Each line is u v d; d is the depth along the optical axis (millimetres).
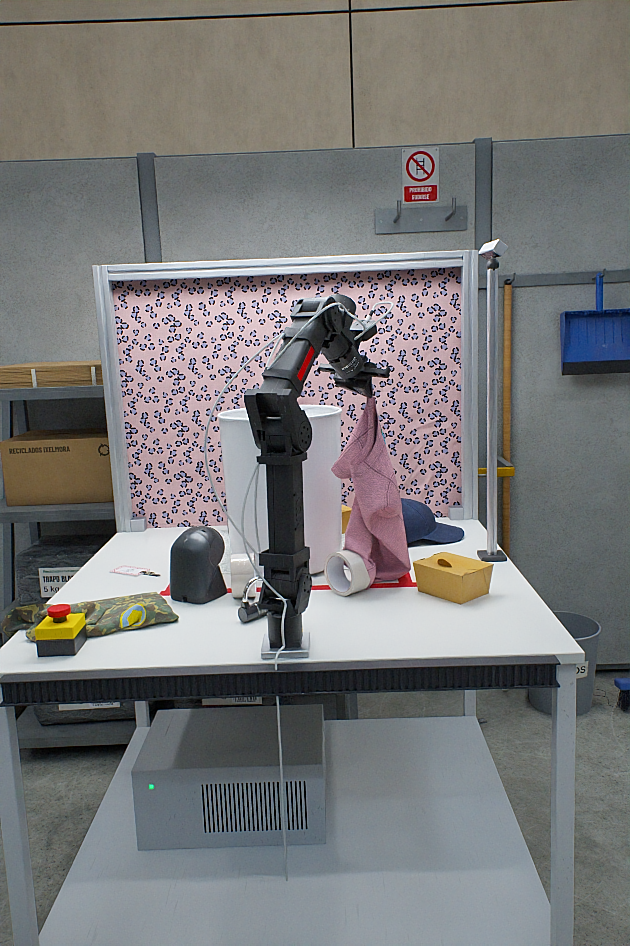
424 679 1279
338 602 1575
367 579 1598
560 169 2647
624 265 2704
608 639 2960
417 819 1831
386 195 2665
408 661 1295
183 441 2191
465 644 1347
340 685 1285
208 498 2221
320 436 1683
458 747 2129
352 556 1591
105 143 7859
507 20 7634
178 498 2222
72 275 2720
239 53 7698
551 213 2673
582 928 1791
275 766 1722
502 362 2768
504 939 1476
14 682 1284
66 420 2815
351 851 1730
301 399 2166
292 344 1332
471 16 7629
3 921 1887
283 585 1326
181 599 1612
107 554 1989
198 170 2653
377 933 1500
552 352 2761
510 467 2596
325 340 1452
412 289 2108
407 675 1281
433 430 2180
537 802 2248
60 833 2199
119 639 1432
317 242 2694
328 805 1896
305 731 1861
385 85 7745
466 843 1742
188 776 1728
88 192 2668
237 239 2694
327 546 1745
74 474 2449
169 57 7709
